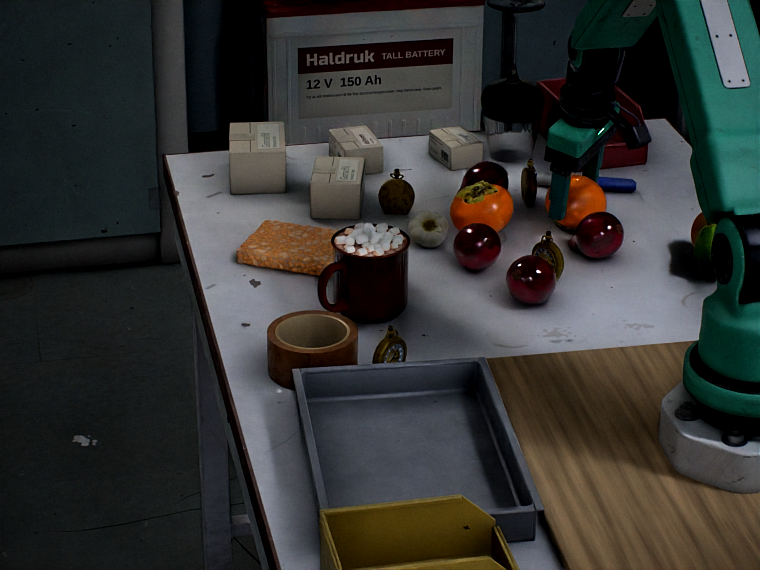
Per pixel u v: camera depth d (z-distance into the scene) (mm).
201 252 2325
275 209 2443
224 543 2831
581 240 2293
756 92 1822
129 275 3986
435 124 4311
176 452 3345
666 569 1701
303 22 4135
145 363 3639
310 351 1996
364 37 4181
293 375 1966
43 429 3411
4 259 3971
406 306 2197
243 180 2476
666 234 2382
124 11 3748
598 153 2379
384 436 1926
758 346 1778
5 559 3037
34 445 3361
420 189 2504
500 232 2383
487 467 1873
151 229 3971
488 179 2419
